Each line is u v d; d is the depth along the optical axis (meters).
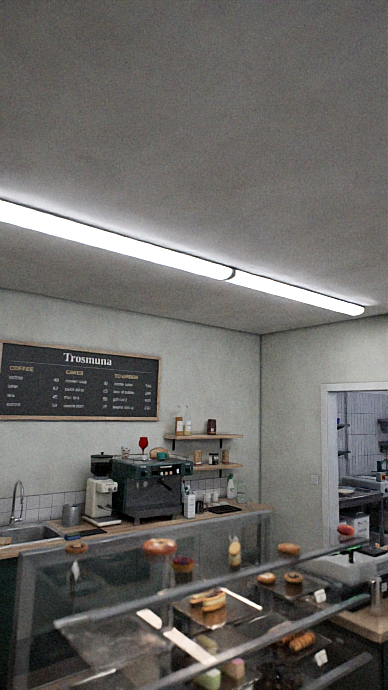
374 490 5.476
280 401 4.885
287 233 2.272
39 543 2.901
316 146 1.526
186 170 1.700
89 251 2.607
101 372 3.902
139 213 2.084
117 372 4.000
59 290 3.494
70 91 1.291
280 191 1.843
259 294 3.461
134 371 4.111
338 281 3.070
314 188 1.811
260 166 1.660
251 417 5.014
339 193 1.847
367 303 3.653
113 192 1.888
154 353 4.287
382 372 3.968
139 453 4.071
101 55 1.157
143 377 4.165
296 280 3.071
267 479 4.906
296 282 3.118
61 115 1.399
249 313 4.136
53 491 3.549
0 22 1.065
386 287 3.184
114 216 2.124
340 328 4.374
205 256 2.641
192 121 1.411
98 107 1.357
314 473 4.422
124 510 3.528
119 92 1.290
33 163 1.679
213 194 1.883
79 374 3.773
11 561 2.766
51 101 1.336
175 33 1.083
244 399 4.975
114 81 1.247
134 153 1.596
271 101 1.311
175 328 4.476
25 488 3.419
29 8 1.026
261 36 1.086
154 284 3.259
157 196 1.913
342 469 5.978
